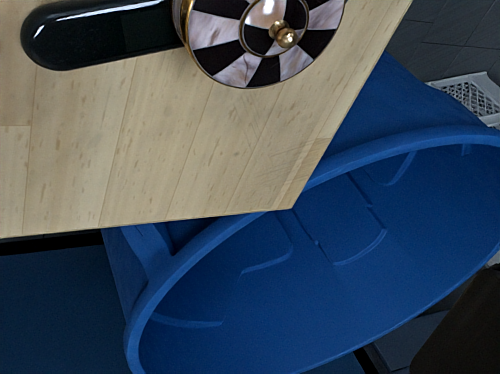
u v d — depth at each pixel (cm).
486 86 180.6
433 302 99.3
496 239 89.5
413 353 167.8
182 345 91.2
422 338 173.5
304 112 32.8
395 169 105.8
